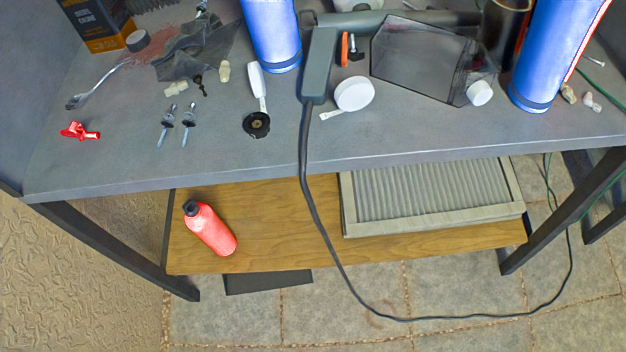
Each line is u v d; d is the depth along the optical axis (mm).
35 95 556
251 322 1145
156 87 573
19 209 616
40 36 561
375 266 1189
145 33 626
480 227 941
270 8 441
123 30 629
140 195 1158
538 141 436
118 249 773
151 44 639
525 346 981
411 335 1067
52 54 600
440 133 460
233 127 506
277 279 1206
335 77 529
